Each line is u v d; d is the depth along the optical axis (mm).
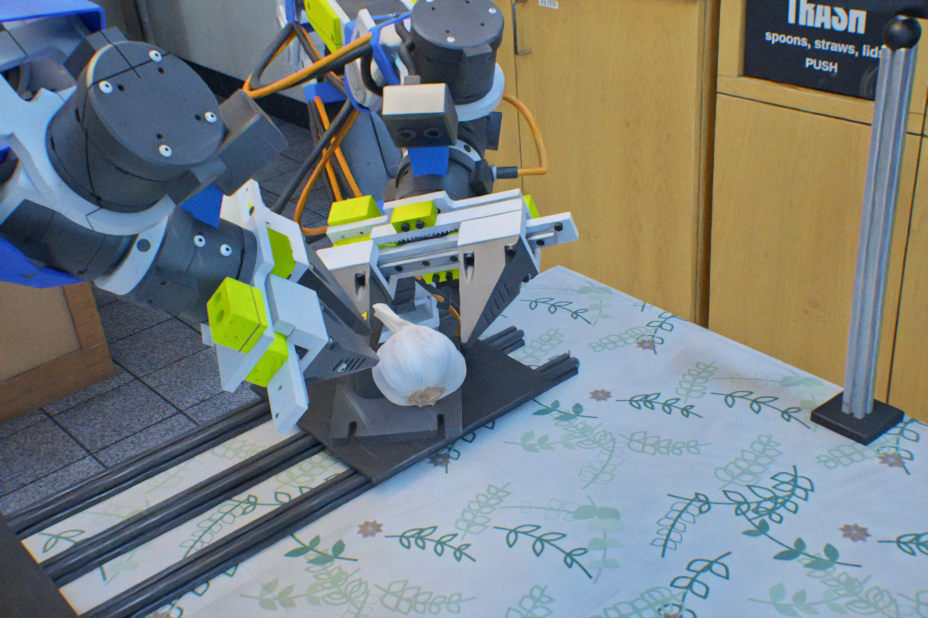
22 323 2468
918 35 889
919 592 885
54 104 513
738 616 875
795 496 992
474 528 986
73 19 537
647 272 2197
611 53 2050
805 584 899
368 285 720
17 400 2504
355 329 672
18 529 1022
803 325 1979
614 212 2203
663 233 2123
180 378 2603
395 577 941
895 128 924
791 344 2017
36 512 1029
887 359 1875
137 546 1004
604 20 2033
